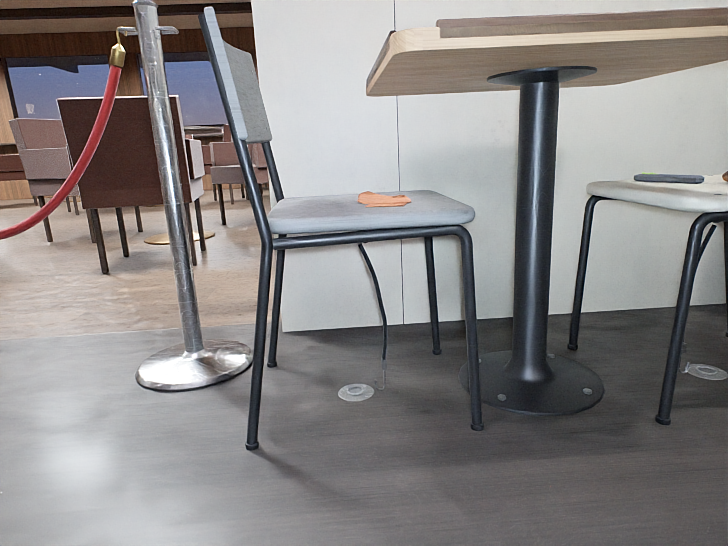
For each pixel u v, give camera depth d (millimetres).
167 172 1270
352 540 770
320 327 1655
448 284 1645
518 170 1116
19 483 947
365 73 1469
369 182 1548
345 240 923
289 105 1478
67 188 1279
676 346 993
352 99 1485
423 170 1548
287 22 1423
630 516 792
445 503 838
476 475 904
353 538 773
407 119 1508
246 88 1145
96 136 1252
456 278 1641
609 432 1014
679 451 946
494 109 1516
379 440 1023
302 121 1492
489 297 1665
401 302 1651
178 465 975
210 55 831
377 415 1117
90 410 1203
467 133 1529
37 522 844
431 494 861
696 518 783
